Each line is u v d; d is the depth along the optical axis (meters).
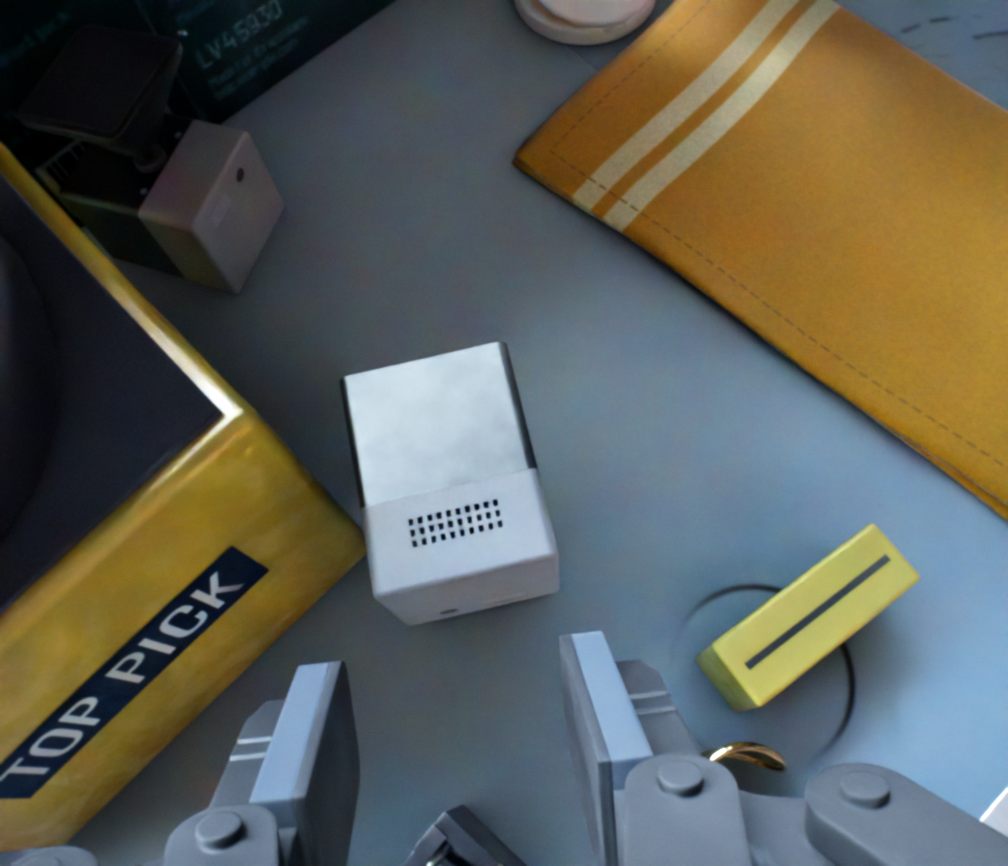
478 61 0.409
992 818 0.277
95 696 0.235
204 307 0.372
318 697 0.119
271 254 0.379
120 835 0.298
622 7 0.391
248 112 0.409
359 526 0.331
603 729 0.105
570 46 0.408
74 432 0.198
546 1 0.385
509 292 0.363
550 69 0.404
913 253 0.350
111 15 0.325
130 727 0.268
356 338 0.361
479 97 0.401
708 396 0.340
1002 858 0.073
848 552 0.274
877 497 0.320
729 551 0.317
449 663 0.311
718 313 0.352
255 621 0.286
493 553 0.222
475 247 0.372
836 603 0.269
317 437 0.346
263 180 0.362
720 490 0.326
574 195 0.370
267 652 0.317
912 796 0.084
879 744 0.290
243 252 0.365
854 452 0.327
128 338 0.206
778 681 0.262
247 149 0.344
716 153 0.375
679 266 0.353
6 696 0.200
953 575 0.308
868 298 0.344
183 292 0.376
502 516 0.226
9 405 0.181
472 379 0.241
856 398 0.327
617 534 0.323
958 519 0.315
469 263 0.370
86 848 0.297
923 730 0.290
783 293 0.345
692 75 0.389
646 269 0.362
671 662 0.305
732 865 0.078
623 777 0.099
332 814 0.111
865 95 0.381
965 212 0.356
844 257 0.352
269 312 0.369
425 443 0.235
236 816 0.090
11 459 0.183
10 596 0.186
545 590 0.261
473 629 0.314
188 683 0.279
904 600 0.306
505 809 0.292
